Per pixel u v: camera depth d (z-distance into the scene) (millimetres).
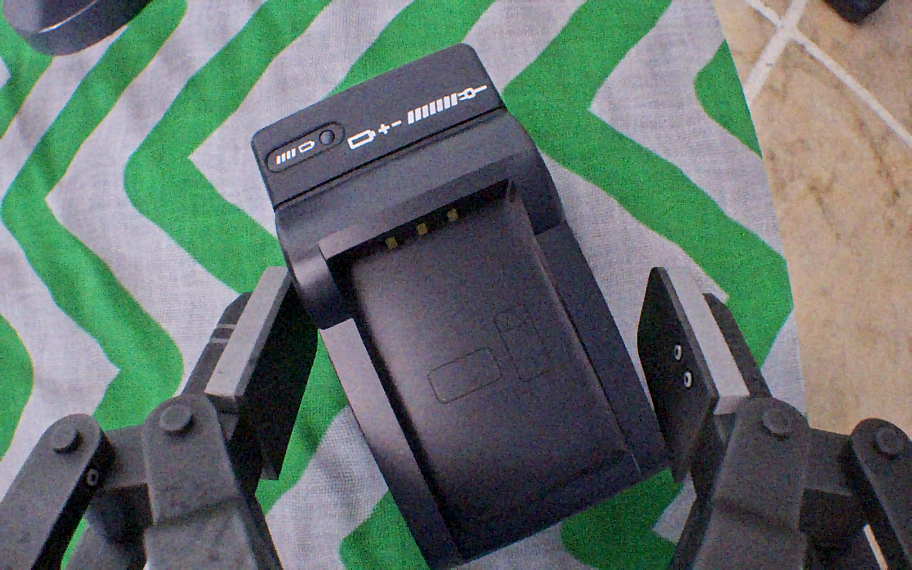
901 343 129
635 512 125
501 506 97
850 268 132
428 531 91
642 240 134
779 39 143
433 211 95
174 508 61
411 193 95
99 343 134
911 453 61
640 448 92
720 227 134
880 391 127
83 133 143
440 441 99
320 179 100
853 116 139
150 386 132
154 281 136
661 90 140
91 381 133
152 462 66
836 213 135
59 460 65
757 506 59
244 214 138
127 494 69
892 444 61
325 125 102
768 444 66
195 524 54
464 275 103
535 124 139
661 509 125
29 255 139
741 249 133
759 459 64
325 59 143
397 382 101
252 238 137
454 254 104
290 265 93
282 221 97
